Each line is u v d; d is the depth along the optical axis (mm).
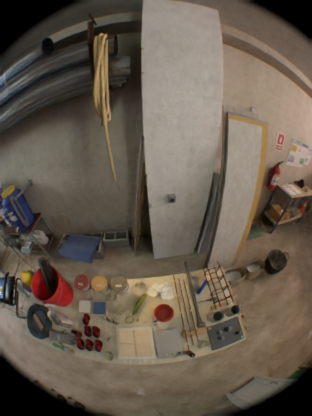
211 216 1461
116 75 581
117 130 1219
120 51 685
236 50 682
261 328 901
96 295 837
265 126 924
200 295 865
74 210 1725
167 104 773
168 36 424
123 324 682
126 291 844
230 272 1493
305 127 1258
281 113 1167
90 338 546
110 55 446
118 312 752
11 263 1380
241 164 1051
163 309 760
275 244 1908
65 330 530
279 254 1571
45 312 585
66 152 1232
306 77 511
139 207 1782
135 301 834
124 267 1756
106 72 480
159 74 628
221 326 639
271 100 1065
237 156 1015
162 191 1206
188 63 582
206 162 1086
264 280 1439
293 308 932
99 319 685
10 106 389
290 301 1040
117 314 739
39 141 1050
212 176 1184
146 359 478
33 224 1411
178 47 493
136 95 1028
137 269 1741
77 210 1734
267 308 1096
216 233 1352
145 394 372
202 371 624
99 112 557
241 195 1191
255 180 1141
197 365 702
